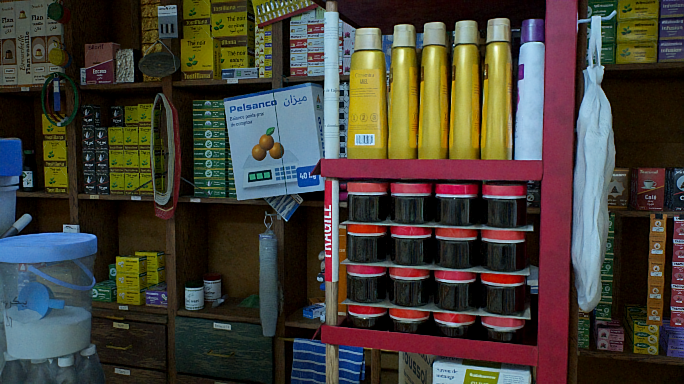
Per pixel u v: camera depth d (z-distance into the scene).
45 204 3.331
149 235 3.134
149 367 2.798
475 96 1.097
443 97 1.112
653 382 2.434
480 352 1.096
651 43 2.087
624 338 2.356
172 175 2.631
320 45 2.460
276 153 2.373
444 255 1.116
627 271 2.435
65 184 2.935
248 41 2.661
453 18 1.317
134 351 2.817
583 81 1.356
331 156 1.167
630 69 2.106
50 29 2.875
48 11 2.779
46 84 2.814
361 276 1.167
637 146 2.391
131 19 3.057
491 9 1.230
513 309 1.087
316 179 2.325
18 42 2.940
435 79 1.104
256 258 2.950
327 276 1.187
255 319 2.633
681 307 2.101
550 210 1.041
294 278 2.723
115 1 3.097
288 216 2.536
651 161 2.379
